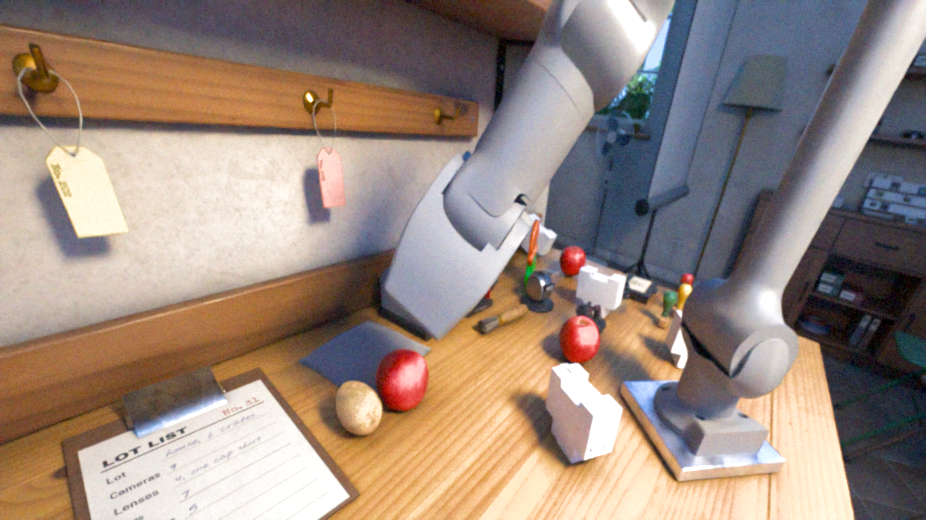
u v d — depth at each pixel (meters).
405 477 0.341
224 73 0.359
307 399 0.409
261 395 0.398
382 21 0.489
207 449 0.334
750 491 0.380
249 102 0.383
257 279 0.463
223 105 0.367
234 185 0.412
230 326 0.435
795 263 0.334
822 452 0.445
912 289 2.257
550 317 0.651
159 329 0.380
